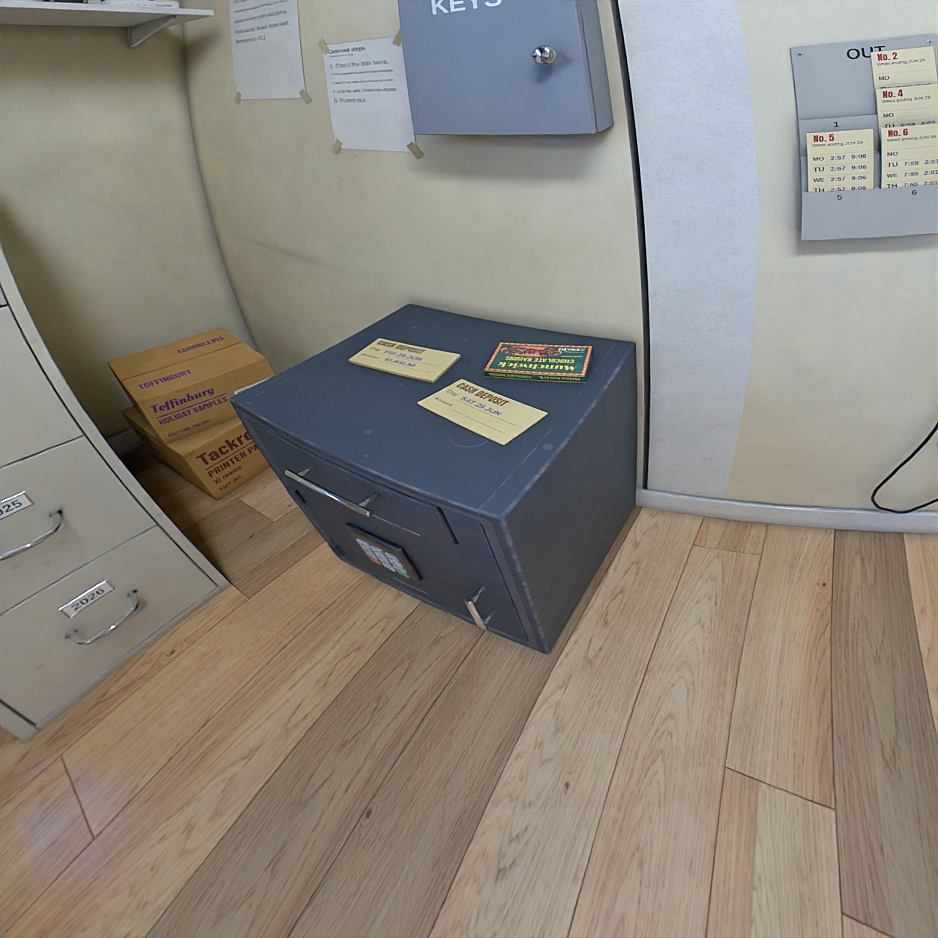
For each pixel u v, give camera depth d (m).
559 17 0.688
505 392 0.574
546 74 0.696
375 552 0.385
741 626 0.259
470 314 0.856
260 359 0.944
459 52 0.762
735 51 0.662
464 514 0.315
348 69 0.992
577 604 0.354
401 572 0.362
